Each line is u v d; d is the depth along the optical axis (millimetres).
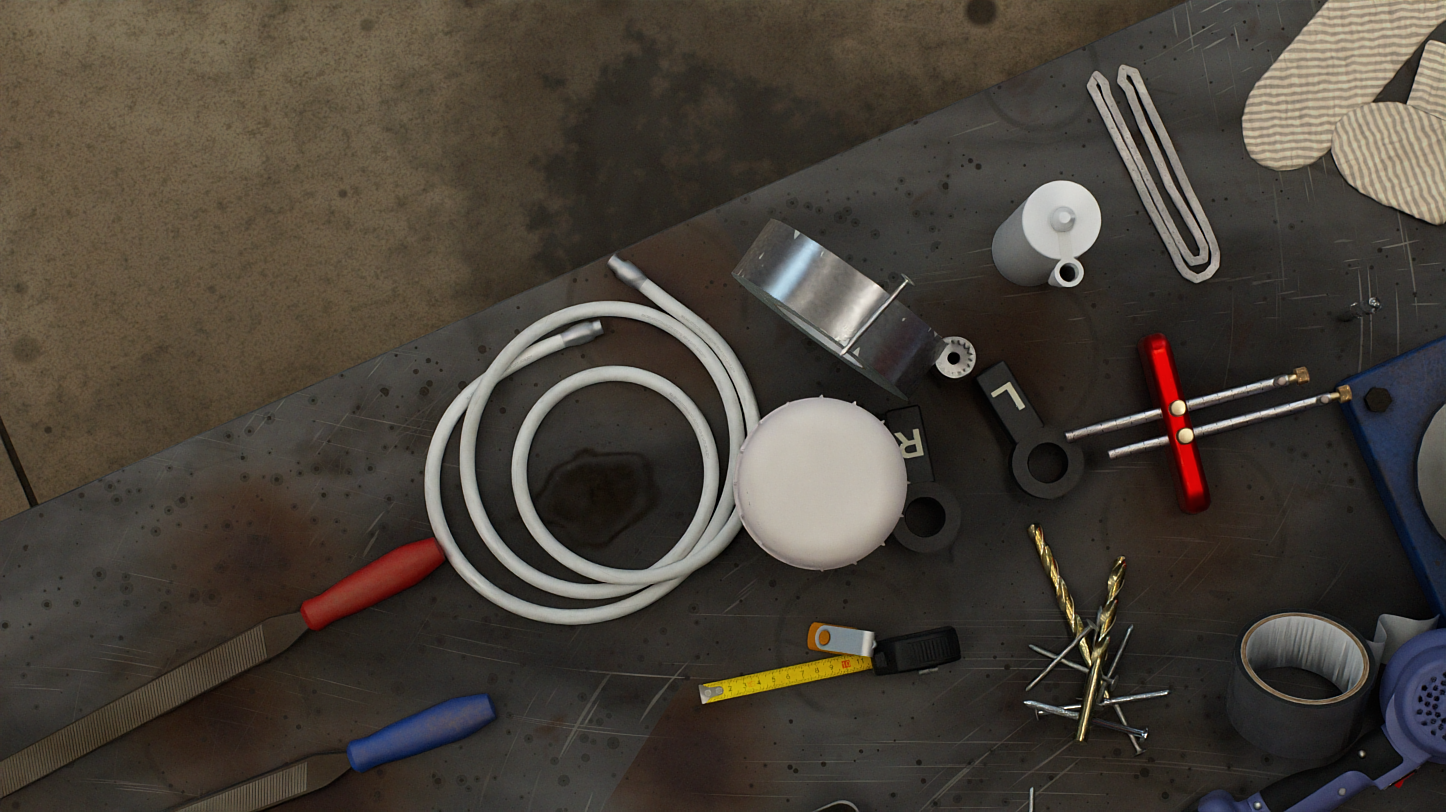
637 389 2067
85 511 2065
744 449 1828
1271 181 2072
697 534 2055
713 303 2069
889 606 2063
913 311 2069
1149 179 2066
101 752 2059
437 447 2056
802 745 2060
